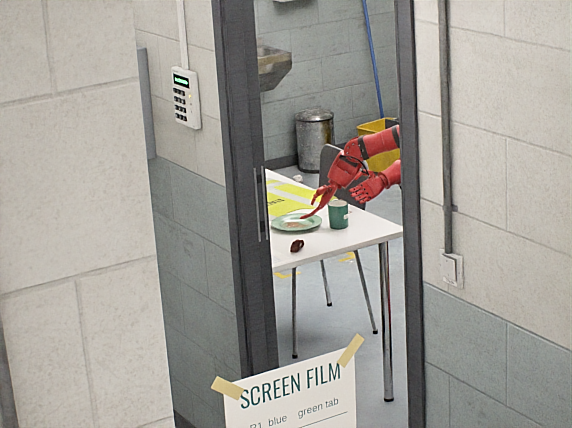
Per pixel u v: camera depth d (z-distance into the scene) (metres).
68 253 1.486
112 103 1.469
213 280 4.296
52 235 1.469
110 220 1.505
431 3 2.910
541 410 2.881
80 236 1.489
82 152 1.464
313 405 1.736
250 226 4.026
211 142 4.076
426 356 3.256
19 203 1.437
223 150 3.986
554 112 2.625
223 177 4.056
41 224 1.458
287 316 5.863
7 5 1.371
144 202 1.523
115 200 1.502
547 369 2.831
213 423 4.574
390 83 8.457
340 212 4.761
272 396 1.694
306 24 7.992
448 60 2.903
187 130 4.214
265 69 7.492
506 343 2.945
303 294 6.105
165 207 4.516
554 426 2.851
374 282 6.192
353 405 1.775
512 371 2.948
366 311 5.858
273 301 4.161
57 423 1.533
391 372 4.946
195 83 4.053
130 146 1.495
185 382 4.719
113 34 1.448
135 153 1.501
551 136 2.650
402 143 3.135
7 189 1.425
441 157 3.011
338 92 8.250
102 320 1.532
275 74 7.570
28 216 1.447
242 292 4.101
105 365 1.550
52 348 1.505
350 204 5.508
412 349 3.284
